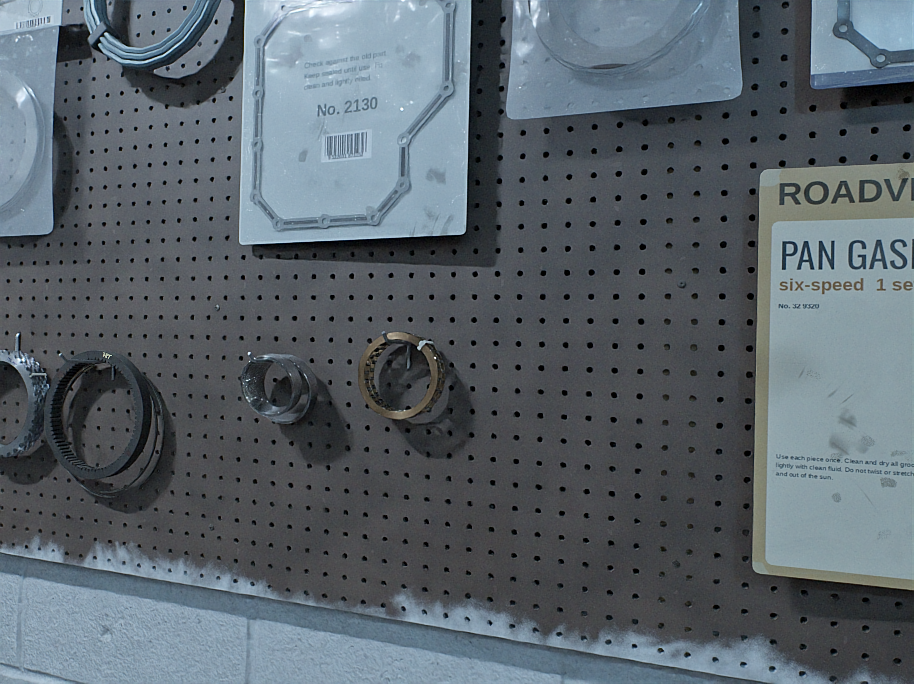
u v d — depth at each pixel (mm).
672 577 627
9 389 912
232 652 823
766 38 607
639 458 638
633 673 667
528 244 677
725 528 612
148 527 830
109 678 886
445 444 703
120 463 801
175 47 774
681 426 626
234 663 822
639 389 639
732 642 609
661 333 633
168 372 824
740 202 612
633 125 645
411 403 716
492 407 687
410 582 714
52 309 889
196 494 807
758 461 575
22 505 901
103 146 864
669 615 627
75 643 906
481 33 697
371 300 734
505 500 681
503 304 685
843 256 561
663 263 634
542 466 669
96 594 895
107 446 854
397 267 724
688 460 624
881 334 551
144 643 868
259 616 810
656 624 631
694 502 621
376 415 730
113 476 850
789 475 568
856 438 554
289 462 765
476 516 691
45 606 925
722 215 617
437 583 704
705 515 618
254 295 784
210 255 806
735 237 613
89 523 862
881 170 554
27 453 899
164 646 857
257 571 777
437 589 703
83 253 872
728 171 616
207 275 807
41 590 928
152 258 835
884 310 551
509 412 681
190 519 809
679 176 630
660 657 629
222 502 795
